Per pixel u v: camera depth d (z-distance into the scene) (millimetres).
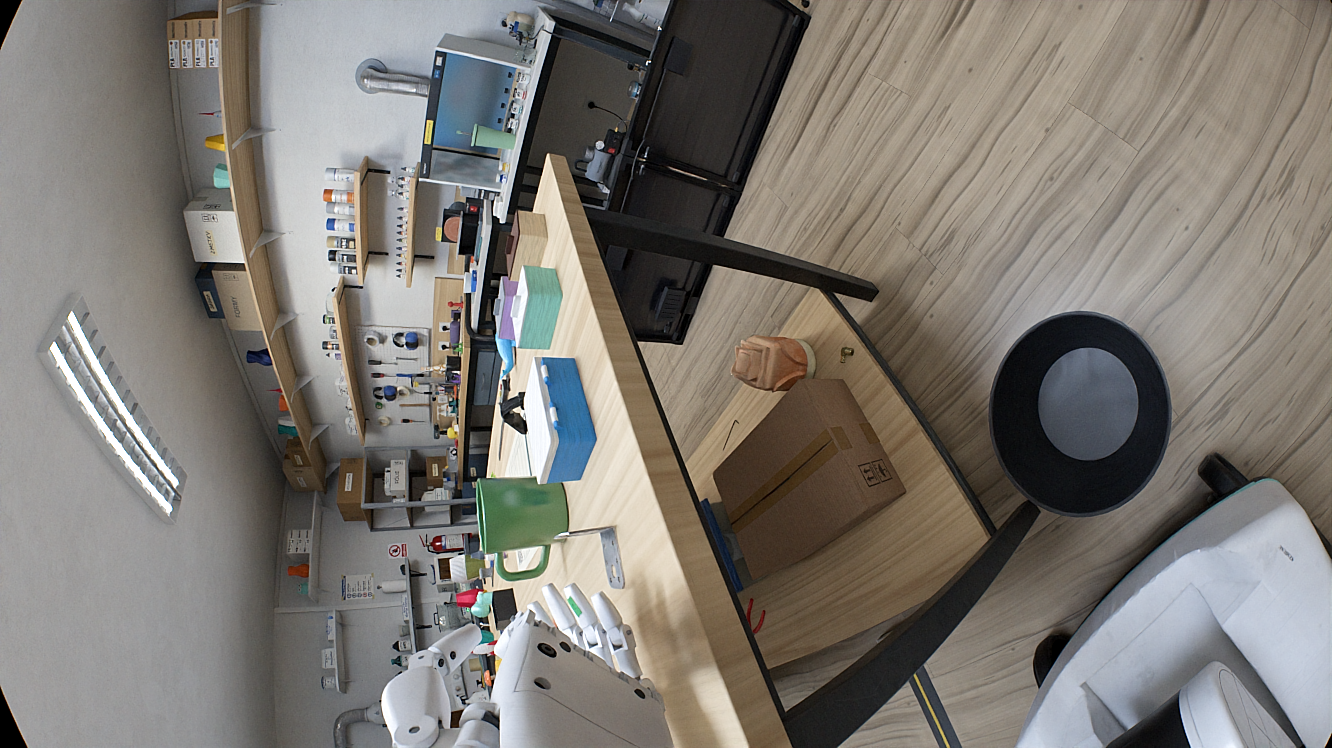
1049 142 637
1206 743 112
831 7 1115
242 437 2152
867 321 1084
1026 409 642
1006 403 577
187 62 820
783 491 849
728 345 1608
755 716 199
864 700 277
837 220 1165
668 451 309
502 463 862
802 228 1286
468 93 1654
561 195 506
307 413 2661
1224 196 339
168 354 1270
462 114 1713
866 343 875
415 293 2461
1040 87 631
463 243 2052
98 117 528
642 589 291
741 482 965
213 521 1631
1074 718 339
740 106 1343
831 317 939
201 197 1277
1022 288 723
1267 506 180
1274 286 271
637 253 1537
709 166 1443
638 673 230
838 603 878
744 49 1215
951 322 874
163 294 1196
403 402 3047
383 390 2871
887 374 828
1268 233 270
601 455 358
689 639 236
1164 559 312
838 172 1153
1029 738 370
